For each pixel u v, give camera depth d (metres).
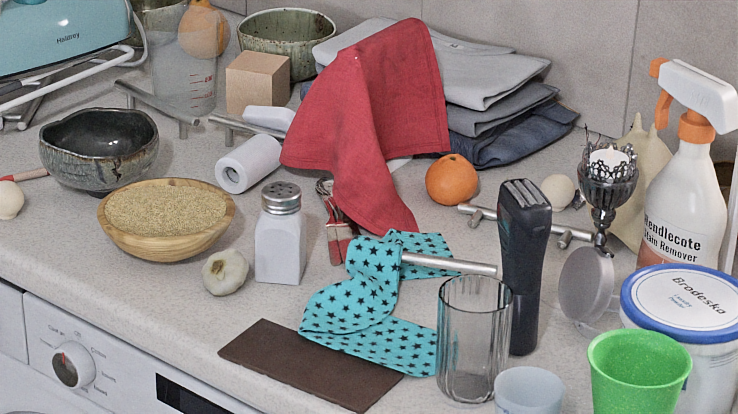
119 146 1.691
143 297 1.480
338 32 2.028
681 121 1.397
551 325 1.454
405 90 1.686
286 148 1.669
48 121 1.820
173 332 1.432
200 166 1.727
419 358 1.395
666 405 1.211
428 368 1.381
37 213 1.622
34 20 1.741
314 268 1.536
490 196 1.681
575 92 1.822
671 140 1.763
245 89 1.829
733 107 1.367
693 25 1.688
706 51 1.690
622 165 1.419
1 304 1.656
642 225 1.533
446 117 1.707
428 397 1.347
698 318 1.280
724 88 1.366
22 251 1.552
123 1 1.821
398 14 1.951
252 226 1.609
